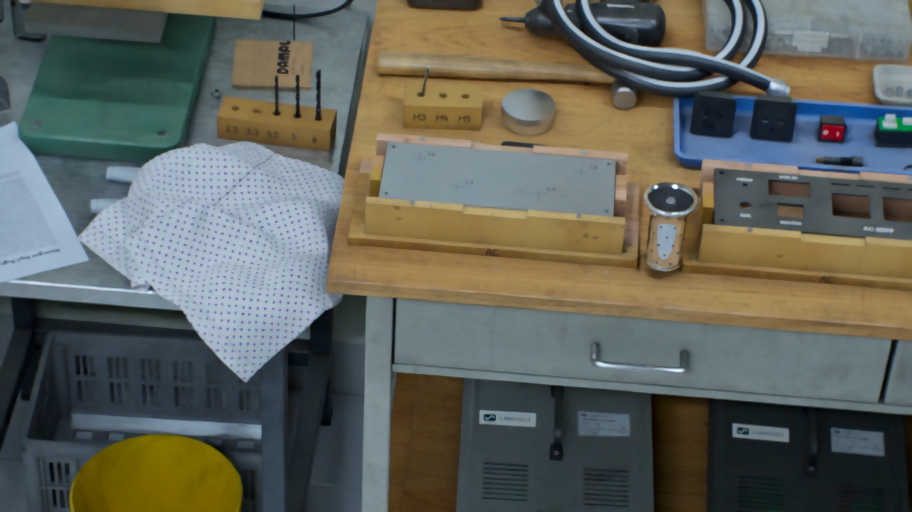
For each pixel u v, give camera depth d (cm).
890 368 263.9
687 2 298.0
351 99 301.3
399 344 266.2
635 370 261.4
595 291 255.5
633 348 264.0
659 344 263.3
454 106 273.8
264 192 284.4
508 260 258.7
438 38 289.7
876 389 265.3
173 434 353.8
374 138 274.1
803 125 279.3
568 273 257.5
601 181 261.0
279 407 288.0
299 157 291.8
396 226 258.0
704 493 323.6
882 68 286.7
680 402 337.0
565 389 322.9
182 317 356.2
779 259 257.1
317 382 344.0
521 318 262.2
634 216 263.5
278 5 316.3
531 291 255.0
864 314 254.6
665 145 275.5
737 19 285.0
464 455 311.9
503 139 275.0
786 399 267.6
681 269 258.3
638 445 314.8
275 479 296.4
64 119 290.5
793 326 254.4
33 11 280.8
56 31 279.6
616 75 278.3
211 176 282.7
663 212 249.7
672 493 323.4
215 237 275.6
